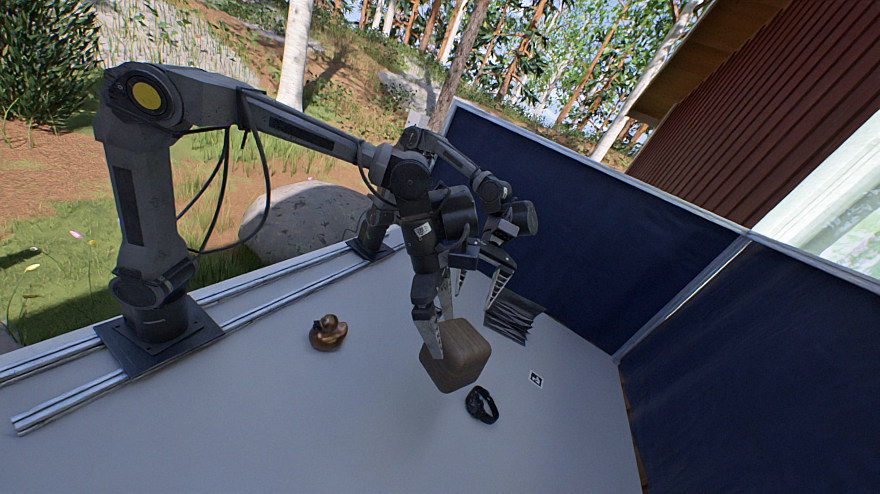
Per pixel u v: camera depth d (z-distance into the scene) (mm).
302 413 467
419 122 2552
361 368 578
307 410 474
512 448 558
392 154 327
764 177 1138
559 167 920
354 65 7470
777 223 910
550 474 543
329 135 311
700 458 537
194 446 383
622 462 630
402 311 770
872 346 401
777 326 543
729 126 1740
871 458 342
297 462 411
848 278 452
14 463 314
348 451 447
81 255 1347
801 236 850
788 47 1631
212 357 486
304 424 455
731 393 547
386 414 519
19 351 397
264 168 328
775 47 1767
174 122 277
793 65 1460
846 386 404
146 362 421
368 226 890
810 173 943
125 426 373
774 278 613
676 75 3162
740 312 638
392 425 506
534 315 874
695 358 684
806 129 1068
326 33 8736
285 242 1591
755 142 1341
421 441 502
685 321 789
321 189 1924
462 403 600
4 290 1102
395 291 832
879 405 364
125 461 347
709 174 1610
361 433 476
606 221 894
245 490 366
